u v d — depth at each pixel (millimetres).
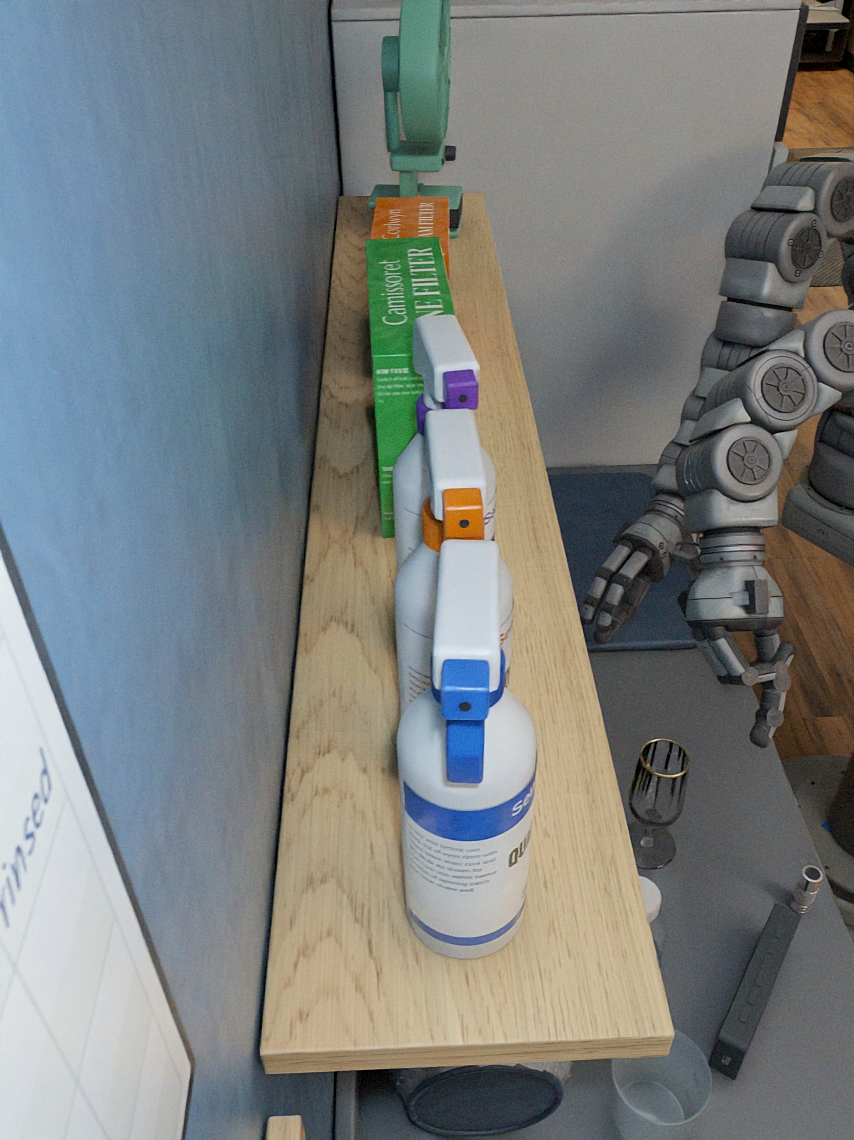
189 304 372
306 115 897
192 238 382
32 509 209
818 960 971
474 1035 457
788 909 946
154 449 312
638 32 1264
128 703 274
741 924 1002
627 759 1166
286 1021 464
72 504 234
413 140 1122
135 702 281
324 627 671
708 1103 871
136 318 297
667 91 1310
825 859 1912
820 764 2208
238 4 519
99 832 219
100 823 221
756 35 1272
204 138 413
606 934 495
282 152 696
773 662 923
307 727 603
